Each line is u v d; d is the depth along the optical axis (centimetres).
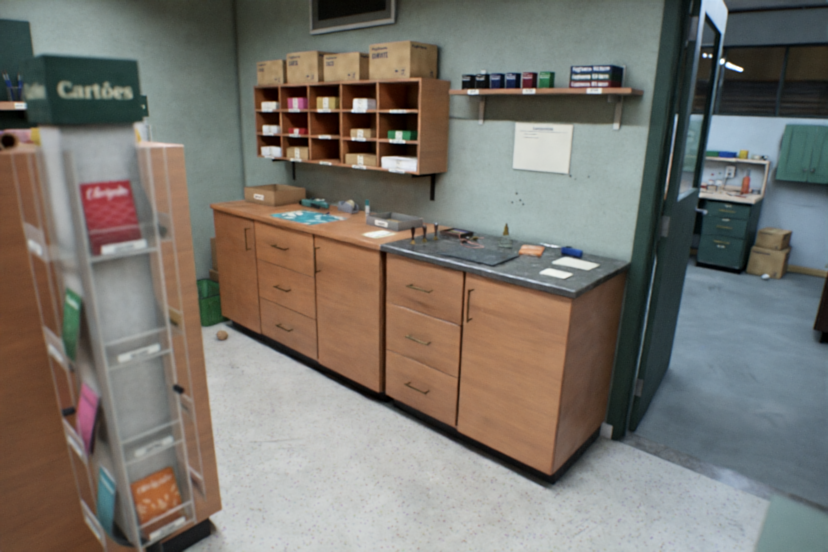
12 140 130.7
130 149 111.3
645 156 217.1
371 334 270.0
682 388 303.8
